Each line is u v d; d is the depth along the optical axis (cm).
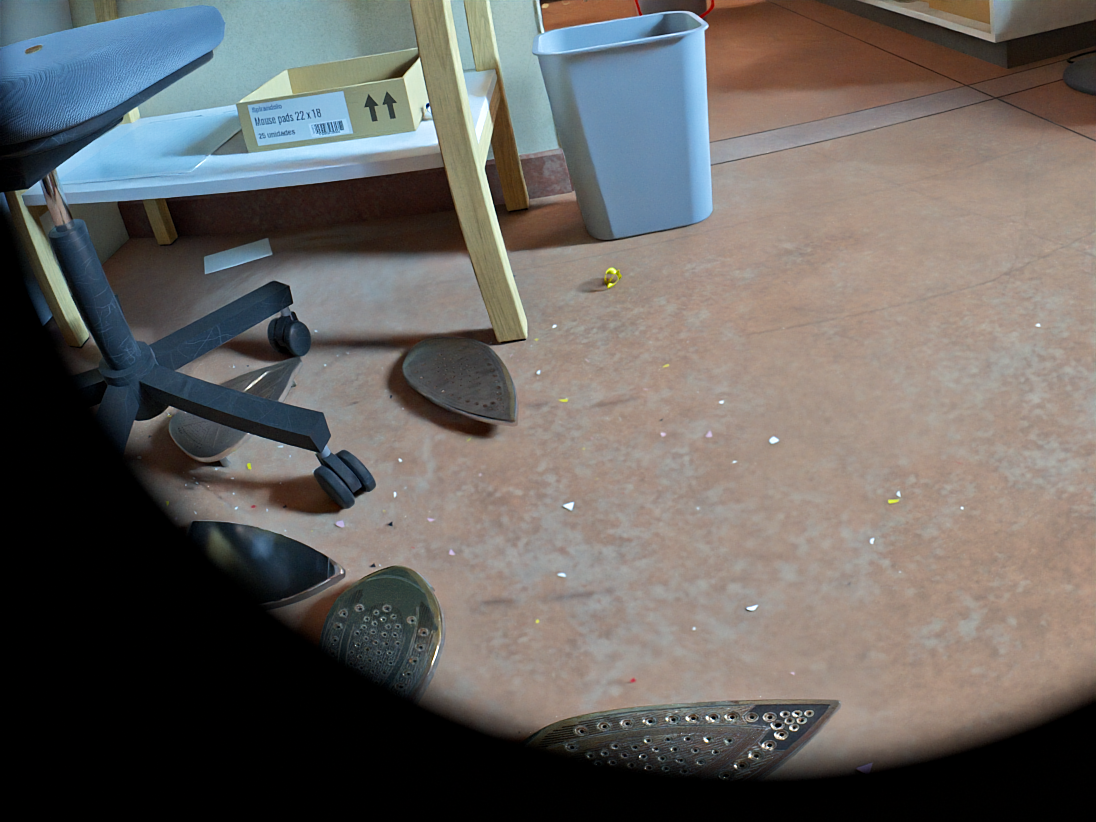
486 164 116.5
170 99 97.2
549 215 112.3
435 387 65.3
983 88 153.2
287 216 106.1
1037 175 105.6
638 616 35.9
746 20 265.2
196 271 86.1
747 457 54.7
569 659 31.0
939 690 26.3
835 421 58.5
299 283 86.8
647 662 31.3
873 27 228.9
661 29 116.0
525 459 54.6
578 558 42.0
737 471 52.9
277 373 60.0
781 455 54.6
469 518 45.6
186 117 91.5
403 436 56.0
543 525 45.7
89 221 81.3
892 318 74.8
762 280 87.2
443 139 70.1
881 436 55.4
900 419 57.4
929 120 138.4
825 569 40.1
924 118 139.9
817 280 85.6
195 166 67.0
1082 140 115.6
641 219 102.3
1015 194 100.6
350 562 36.9
